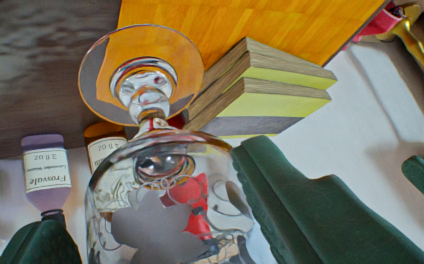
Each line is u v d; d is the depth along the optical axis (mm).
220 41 296
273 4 269
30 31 209
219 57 320
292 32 319
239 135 406
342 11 310
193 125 350
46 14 202
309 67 351
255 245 84
